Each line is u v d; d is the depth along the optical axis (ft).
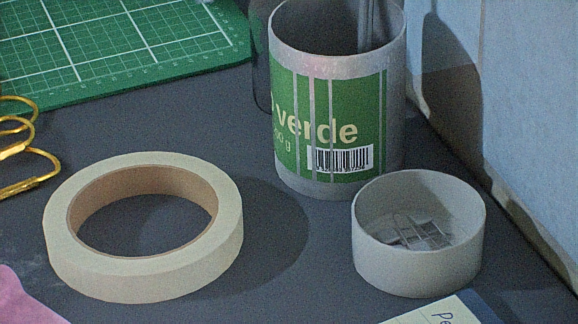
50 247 2.205
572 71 1.954
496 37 2.162
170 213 2.352
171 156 2.384
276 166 2.434
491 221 2.303
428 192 2.290
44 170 2.468
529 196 2.193
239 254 2.256
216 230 2.211
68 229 2.227
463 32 2.285
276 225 2.315
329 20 2.408
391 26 2.351
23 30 2.865
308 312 2.135
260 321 2.122
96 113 2.614
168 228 2.319
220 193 2.292
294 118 2.290
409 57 2.545
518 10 2.066
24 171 2.468
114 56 2.764
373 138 2.297
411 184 2.283
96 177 2.341
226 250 2.203
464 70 2.322
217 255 2.185
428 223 2.267
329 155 2.302
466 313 2.086
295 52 2.204
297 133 2.304
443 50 2.385
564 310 2.116
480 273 2.195
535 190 2.167
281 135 2.349
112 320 2.135
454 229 2.269
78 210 2.313
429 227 2.275
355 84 2.216
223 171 2.447
